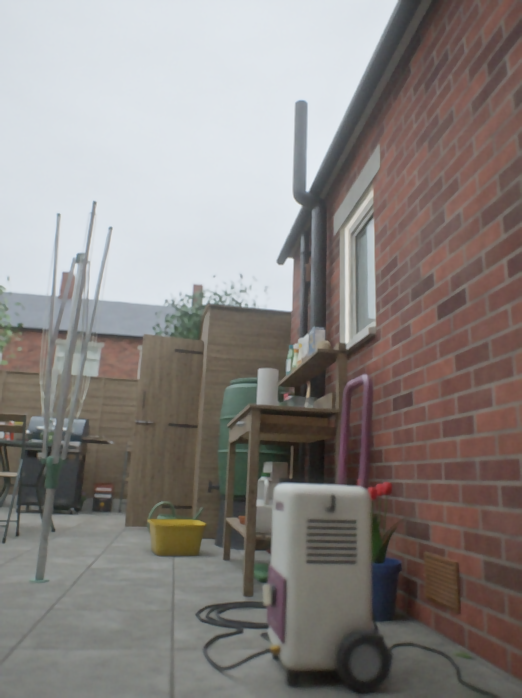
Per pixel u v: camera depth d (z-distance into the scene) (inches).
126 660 55.83
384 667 50.38
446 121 80.49
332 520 54.56
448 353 74.55
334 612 52.34
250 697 47.86
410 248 90.55
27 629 64.76
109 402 282.33
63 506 233.97
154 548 131.73
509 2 65.18
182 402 206.87
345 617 52.40
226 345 187.29
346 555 53.92
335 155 128.86
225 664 56.19
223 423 160.16
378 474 96.67
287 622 51.80
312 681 52.29
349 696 48.84
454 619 66.88
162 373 206.79
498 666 57.07
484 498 62.83
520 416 57.41
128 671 52.73
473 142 71.95
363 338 107.47
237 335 188.90
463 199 73.61
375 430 99.99
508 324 60.97
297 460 135.83
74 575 100.03
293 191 146.25
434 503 74.91
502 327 62.11
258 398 109.15
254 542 91.42
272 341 190.59
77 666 53.31
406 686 51.77
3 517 206.05
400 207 96.41
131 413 282.71
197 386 210.42
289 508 54.69
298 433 99.32
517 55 62.81
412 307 87.88
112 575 102.11
